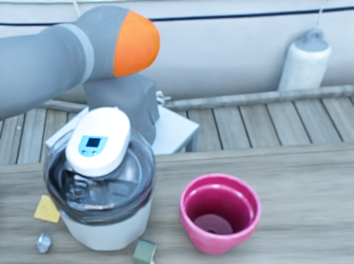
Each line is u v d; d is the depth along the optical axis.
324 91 1.948
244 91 2.523
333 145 0.829
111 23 0.800
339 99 1.954
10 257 0.826
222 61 2.294
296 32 2.027
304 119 1.922
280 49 2.139
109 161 0.621
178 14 2.094
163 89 2.671
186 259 0.741
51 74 0.567
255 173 0.827
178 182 0.854
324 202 0.752
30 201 0.909
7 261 0.821
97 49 0.758
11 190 0.942
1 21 2.477
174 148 1.132
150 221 0.809
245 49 2.183
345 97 1.954
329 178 0.782
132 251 0.775
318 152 0.826
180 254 0.750
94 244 0.757
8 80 0.549
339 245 0.695
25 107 0.588
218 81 2.470
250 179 0.820
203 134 1.999
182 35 2.198
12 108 0.584
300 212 0.750
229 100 2.049
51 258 0.804
